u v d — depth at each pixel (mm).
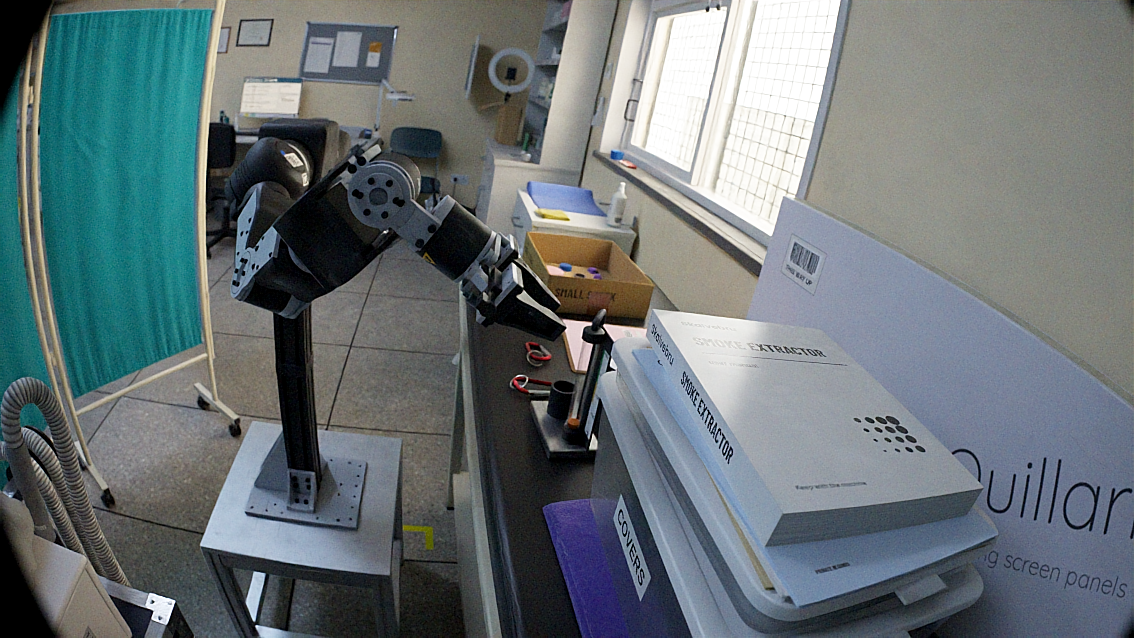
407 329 2855
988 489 542
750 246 1388
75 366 1136
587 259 1530
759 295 1125
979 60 654
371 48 3900
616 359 560
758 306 1125
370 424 2066
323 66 3857
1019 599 447
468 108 4329
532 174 2930
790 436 386
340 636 1182
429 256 455
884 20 864
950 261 745
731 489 366
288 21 3608
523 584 540
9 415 275
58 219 974
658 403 481
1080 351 501
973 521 357
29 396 299
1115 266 449
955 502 349
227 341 2318
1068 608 373
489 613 565
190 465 1545
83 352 1163
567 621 504
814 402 443
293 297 543
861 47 939
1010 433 524
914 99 811
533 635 480
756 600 295
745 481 351
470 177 4587
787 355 526
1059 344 508
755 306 1136
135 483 1359
